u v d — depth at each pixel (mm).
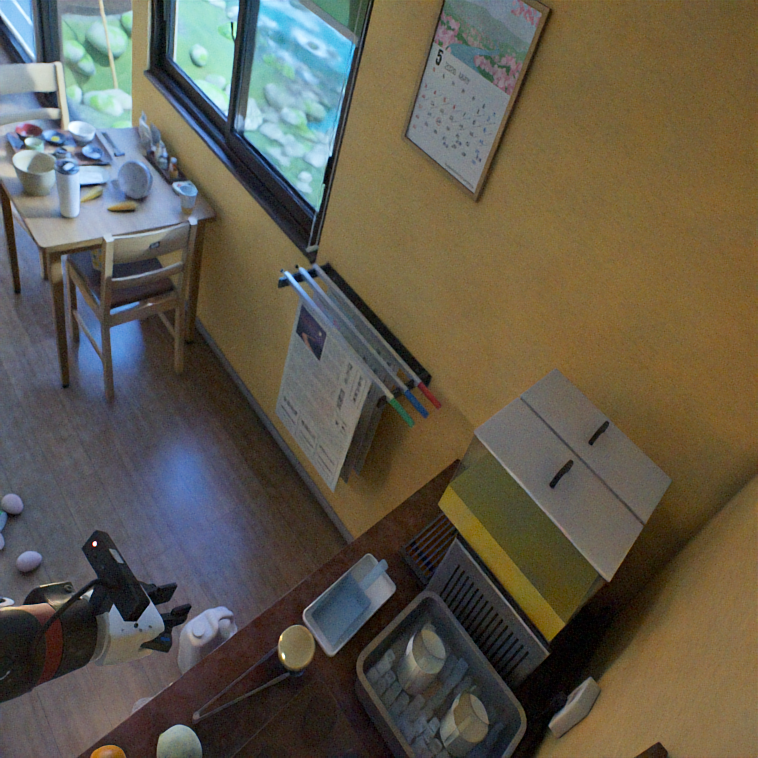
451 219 1627
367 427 2050
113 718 1755
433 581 1381
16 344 2584
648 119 1180
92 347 2722
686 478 1308
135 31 2755
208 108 2552
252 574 2226
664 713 711
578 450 1235
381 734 1174
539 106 1349
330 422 1973
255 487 2502
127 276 2473
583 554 1041
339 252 2031
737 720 532
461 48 1456
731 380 1186
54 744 1663
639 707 813
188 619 2031
